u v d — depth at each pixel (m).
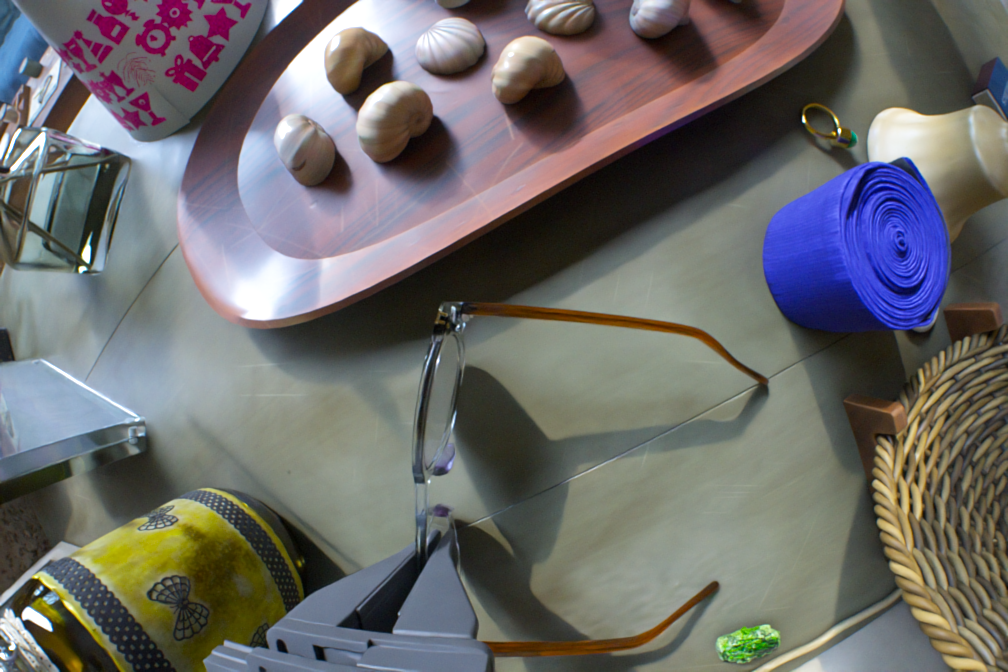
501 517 0.170
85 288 0.153
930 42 0.087
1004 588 0.071
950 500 0.106
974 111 0.063
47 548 0.232
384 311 0.151
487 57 0.113
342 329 0.153
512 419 0.159
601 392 0.154
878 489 0.117
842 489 0.158
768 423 0.153
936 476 0.112
